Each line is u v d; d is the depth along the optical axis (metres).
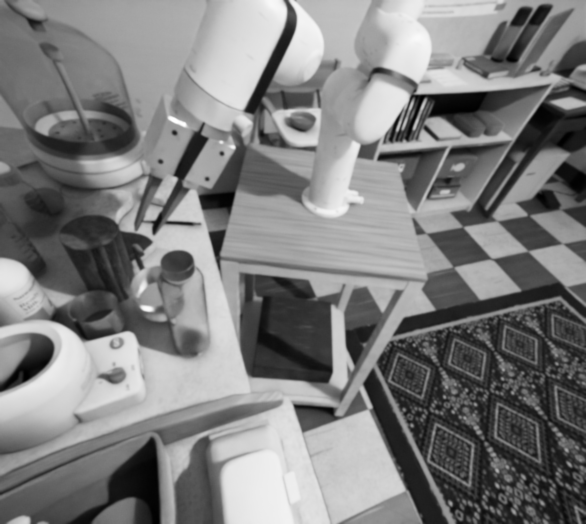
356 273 0.790
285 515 0.430
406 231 0.898
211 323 0.674
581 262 2.353
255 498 0.436
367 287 1.955
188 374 0.605
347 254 0.814
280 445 0.522
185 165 0.425
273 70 0.375
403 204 0.972
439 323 1.857
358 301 1.880
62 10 1.381
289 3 0.350
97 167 0.821
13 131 0.963
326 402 1.363
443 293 2.006
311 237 0.834
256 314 1.561
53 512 0.477
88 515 0.475
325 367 1.333
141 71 1.549
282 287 1.869
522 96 2.075
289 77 0.422
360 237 0.859
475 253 2.271
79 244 0.564
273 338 1.381
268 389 1.351
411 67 0.604
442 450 1.443
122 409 0.552
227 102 0.378
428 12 1.800
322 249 0.813
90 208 0.789
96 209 0.789
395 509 1.293
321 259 0.791
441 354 1.737
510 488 1.402
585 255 2.405
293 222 0.860
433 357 1.719
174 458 0.523
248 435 0.513
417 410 1.535
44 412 0.467
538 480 1.441
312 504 0.510
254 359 1.314
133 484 0.495
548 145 2.552
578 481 1.472
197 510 0.490
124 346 0.574
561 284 2.187
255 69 0.364
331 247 0.821
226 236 0.796
